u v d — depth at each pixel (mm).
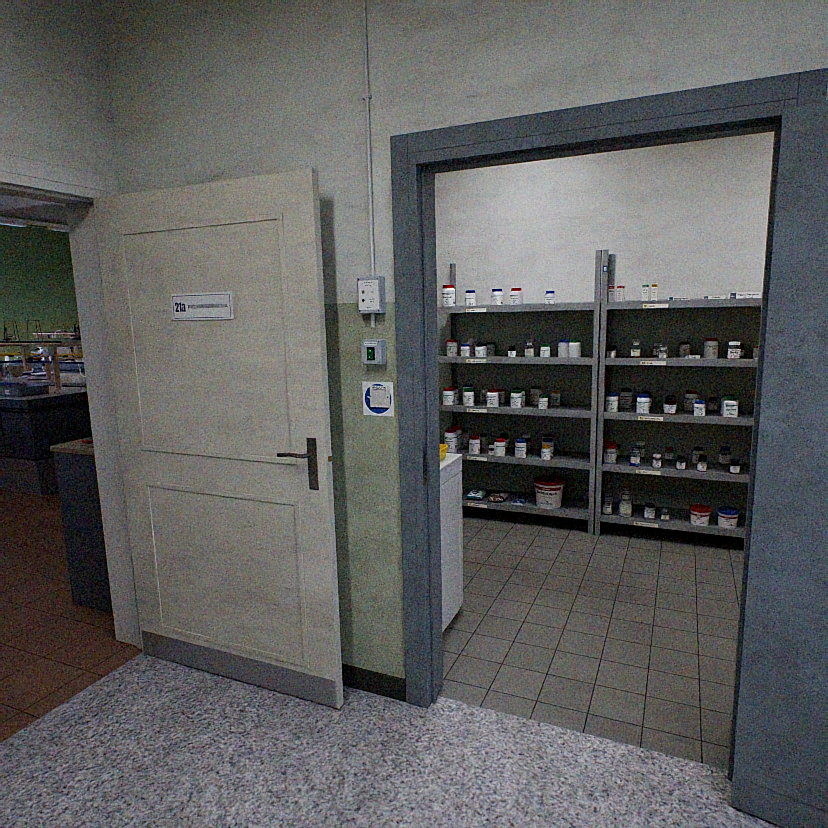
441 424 4977
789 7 1585
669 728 2263
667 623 3008
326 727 2315
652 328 4200
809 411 1615
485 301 4654
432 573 2350
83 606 3338
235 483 2434
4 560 4007
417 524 2287
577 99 1829
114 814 1934
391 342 2219
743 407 4050
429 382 2230
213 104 2365
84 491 3185
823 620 1669
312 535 2318
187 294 2368
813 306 1575
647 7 1716
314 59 2159
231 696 2518
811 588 1675
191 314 2377
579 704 2412
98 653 2866
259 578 2466
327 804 1952
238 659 2590
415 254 2112
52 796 2013
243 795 1997
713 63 1674
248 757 2168
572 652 2776
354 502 2402
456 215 4636
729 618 3041
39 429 5421
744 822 1846
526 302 4527
